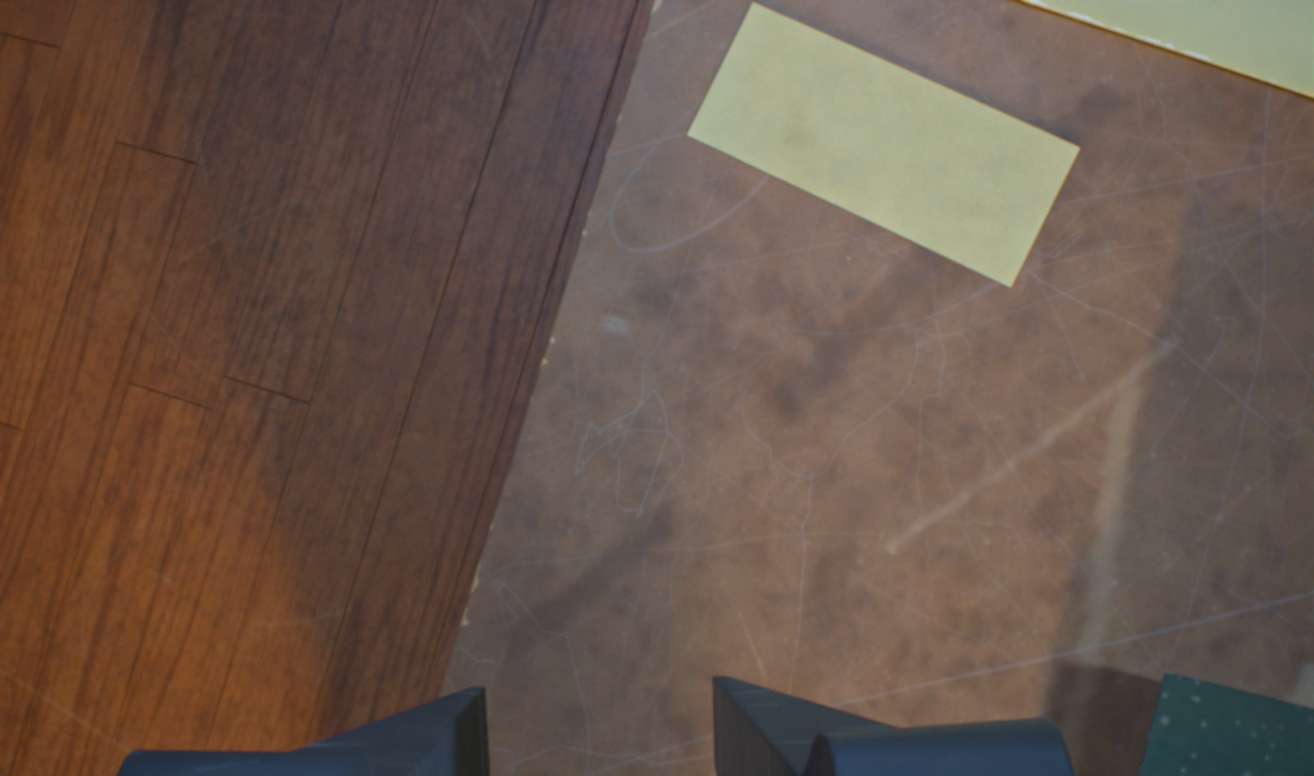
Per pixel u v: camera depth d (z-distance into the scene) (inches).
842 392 16.45
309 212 56.89
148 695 56.73
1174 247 15.82
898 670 16.08
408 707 54.49
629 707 16.67
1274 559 15.36
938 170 16.40
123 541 57.46
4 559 58.51
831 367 16.50
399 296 55.84
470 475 54.70
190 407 57.30
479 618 17.11
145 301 58.06
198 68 58.39
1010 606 15.89
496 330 54.93
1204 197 15.80
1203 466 15.59
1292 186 15.62
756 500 16.55
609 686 16.73
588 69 54.98
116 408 57.96
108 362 58.20
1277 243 15.60
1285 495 15.39
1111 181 16.02
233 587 56.33
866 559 16.25
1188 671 15.46
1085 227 16.04
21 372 59.00
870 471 16.32
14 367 59.08
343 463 55.78
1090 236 16.02
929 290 16.34
